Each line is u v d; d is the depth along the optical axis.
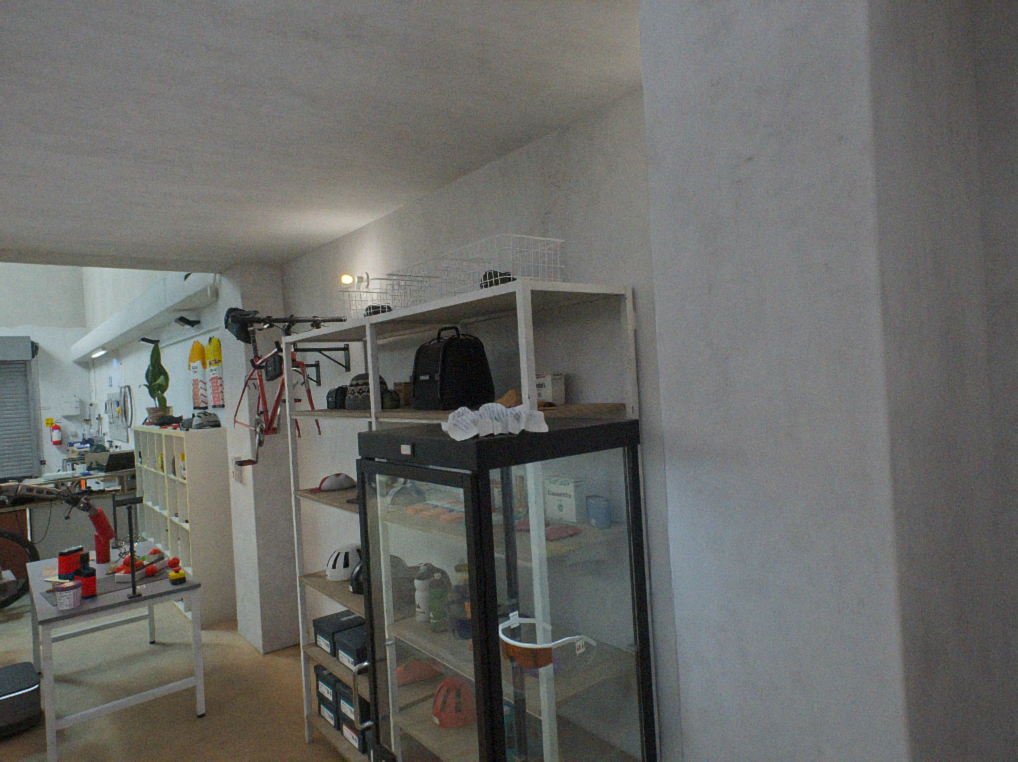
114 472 6.622
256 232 3.488
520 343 1.768
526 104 2.050
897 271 0.959
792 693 1.056
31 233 3.267
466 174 2.708
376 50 1.668
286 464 4.435
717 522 1.147
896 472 0.934
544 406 2.007
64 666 4.350
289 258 4.224
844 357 0.963
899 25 0.987
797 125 1.001
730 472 1.122
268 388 4.377
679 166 1.172
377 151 2.383
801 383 1.016
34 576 3.910
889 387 0.929
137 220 3.129
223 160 2.389
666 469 1.229
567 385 2.298
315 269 4.005
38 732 3.508
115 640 4.750
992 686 1.142
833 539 0.990
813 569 1.017
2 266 12.478
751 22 1.052
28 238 3.362
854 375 0.953
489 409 1.105
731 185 1.093
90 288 12.395
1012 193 1.158
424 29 1.583
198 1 1.425
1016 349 1.164
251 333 3.902
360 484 1.322
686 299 1.174
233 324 4.022
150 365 6.362
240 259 4.169
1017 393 1.166
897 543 0.928
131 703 3.334
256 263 4.327
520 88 1.934
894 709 0.937
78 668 4.301
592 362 2.196
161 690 3.418
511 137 2.322
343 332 2.990
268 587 4.337
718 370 1.130
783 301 1.032
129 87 1.798
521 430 1.143
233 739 3.291
